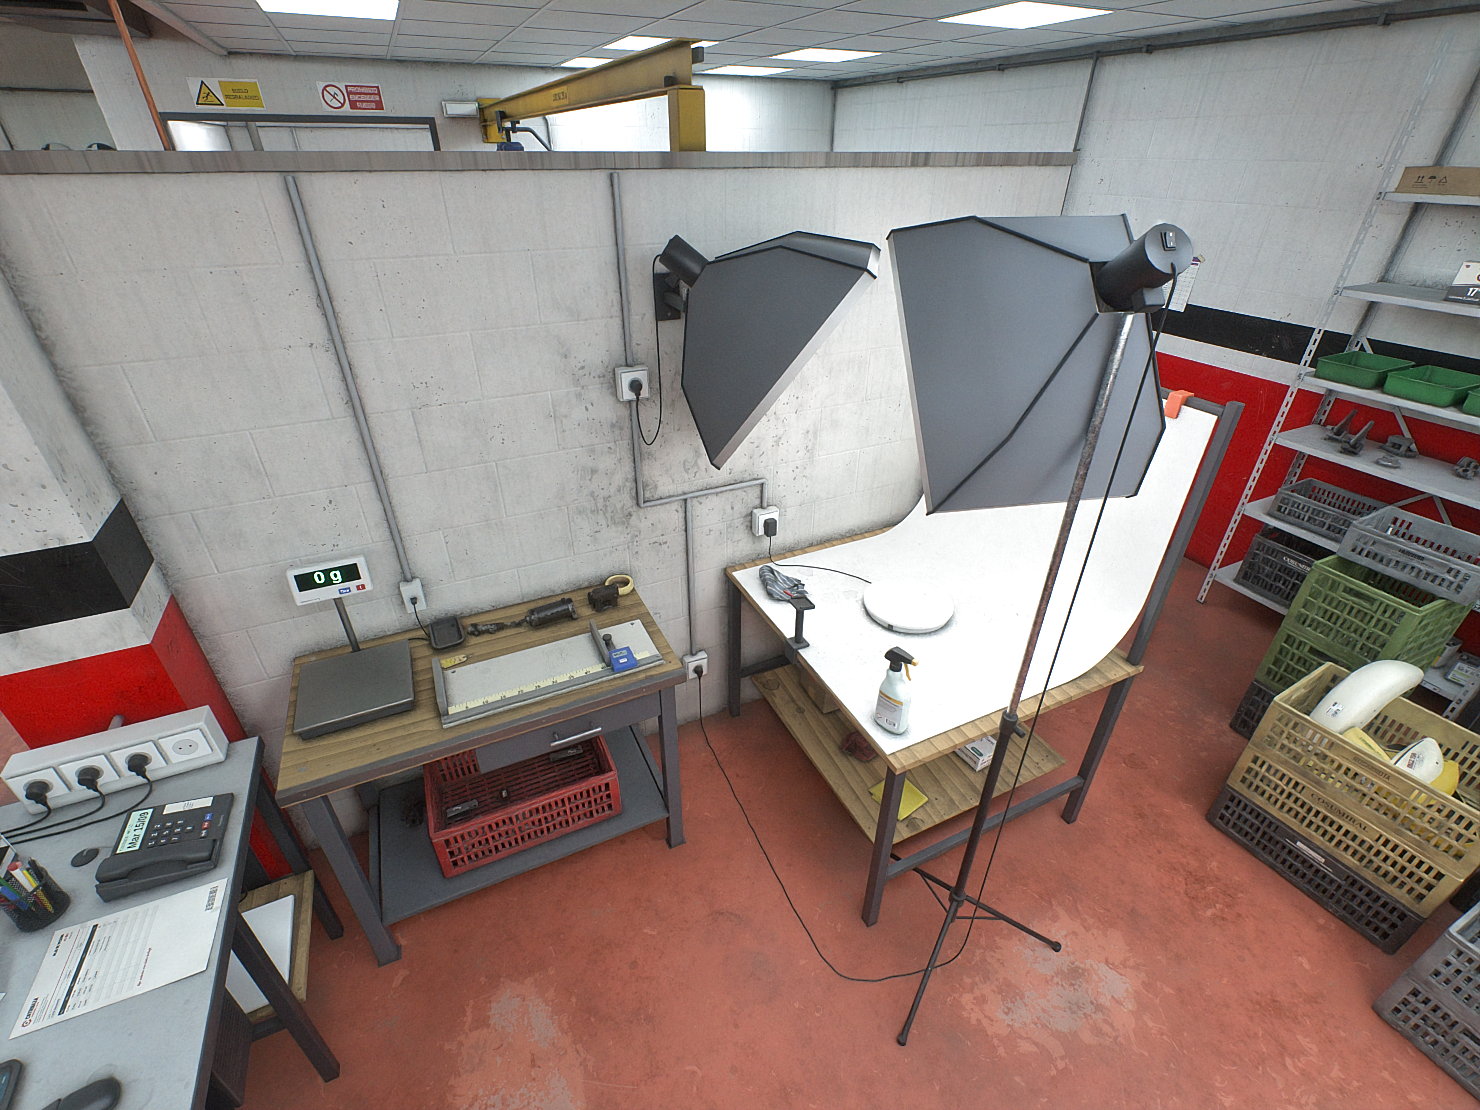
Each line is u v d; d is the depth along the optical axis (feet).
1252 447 12.503
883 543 9.403
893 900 7.666
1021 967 7.043
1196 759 9.453
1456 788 7.281
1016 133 15.555
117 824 5.170
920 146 18.332
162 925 4.497
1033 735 8.659
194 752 5.528
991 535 8.563
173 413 5.567
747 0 9.608
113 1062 3.828
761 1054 6.360
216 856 4.893
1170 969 7.031
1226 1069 6.268
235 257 5.270
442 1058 6.323
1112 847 8.257
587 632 7.340
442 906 7.588
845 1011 6.679
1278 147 11.150
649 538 8.179
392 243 5.666
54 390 5.044
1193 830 8.467
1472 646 10.325
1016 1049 6.402
